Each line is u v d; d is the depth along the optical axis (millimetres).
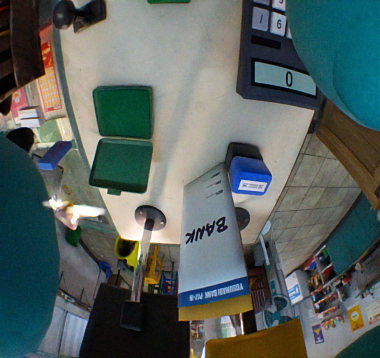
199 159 236
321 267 2678
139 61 153
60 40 115
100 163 188
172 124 202
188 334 188
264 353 131
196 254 163
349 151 709
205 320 4455
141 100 170
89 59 140
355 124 645
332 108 855
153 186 265
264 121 201
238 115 197
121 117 180
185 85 173
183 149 225
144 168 196
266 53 136
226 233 157
